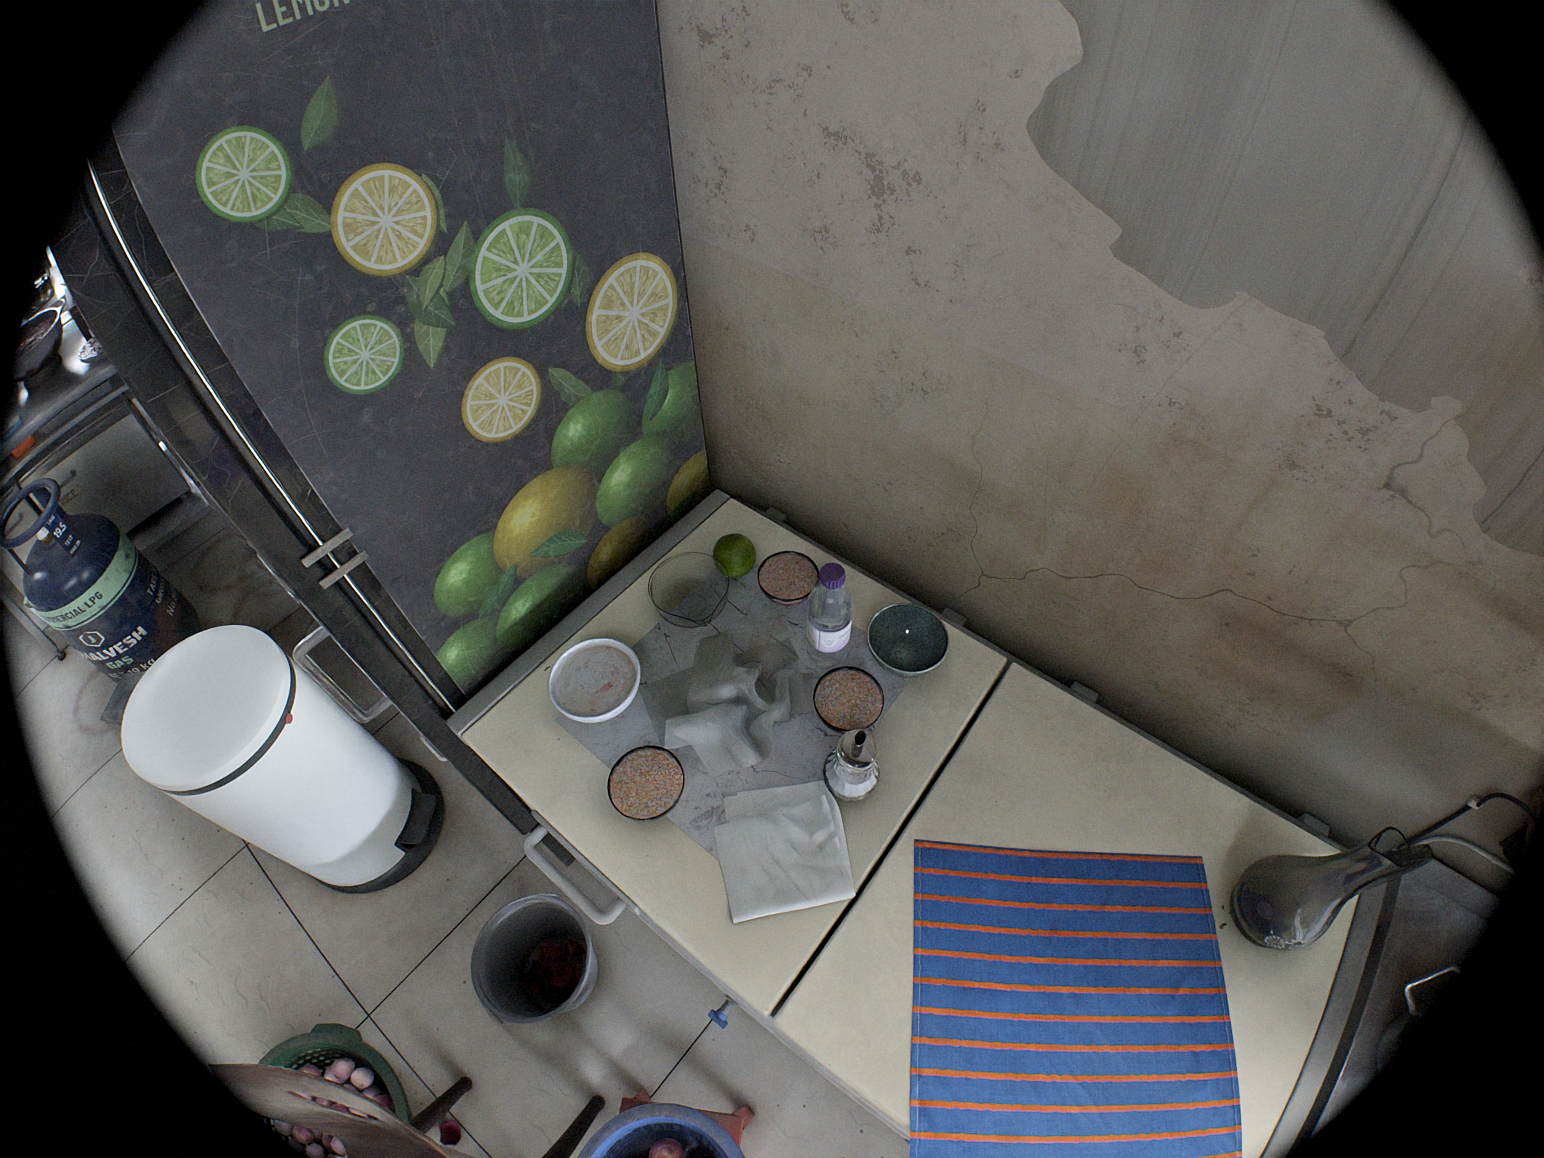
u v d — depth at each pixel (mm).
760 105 816
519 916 1415
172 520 2189
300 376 607
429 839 1664
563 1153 1073
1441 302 507
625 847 871
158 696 1159
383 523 761
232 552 2277
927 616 1034
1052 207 683
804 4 698
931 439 991
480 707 995
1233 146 545
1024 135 654
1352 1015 817
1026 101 631
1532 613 589
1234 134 538
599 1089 1334
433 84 573
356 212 577
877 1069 711
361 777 1435
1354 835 928
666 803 874
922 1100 689
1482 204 440
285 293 560
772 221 922
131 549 1700
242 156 478
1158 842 873
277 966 1445
